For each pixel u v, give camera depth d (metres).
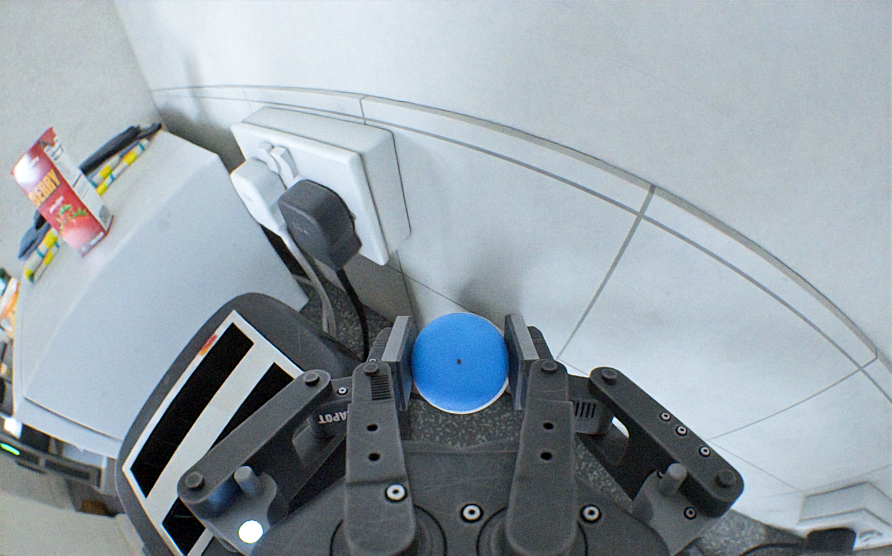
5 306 0.752
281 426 0.075
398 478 0.056
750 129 0.066
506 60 0.105
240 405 0.179
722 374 0.139
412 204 0.203
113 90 0.307
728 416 0.156
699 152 0.086
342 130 0.165
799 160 0.058
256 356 0.197
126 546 0.678
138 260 0.198
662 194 0.104
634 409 0.076
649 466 0.066
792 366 0.099
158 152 0.262
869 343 0.058
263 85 0.201
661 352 0.162
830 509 0.095
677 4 0.053
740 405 0.142
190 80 0.261
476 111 0.133
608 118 0.100
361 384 0.093
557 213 0.141
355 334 0.418
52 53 0.144
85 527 0.533
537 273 0.182
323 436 0.096
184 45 0.208
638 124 0.094
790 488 0.148
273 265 0.349
